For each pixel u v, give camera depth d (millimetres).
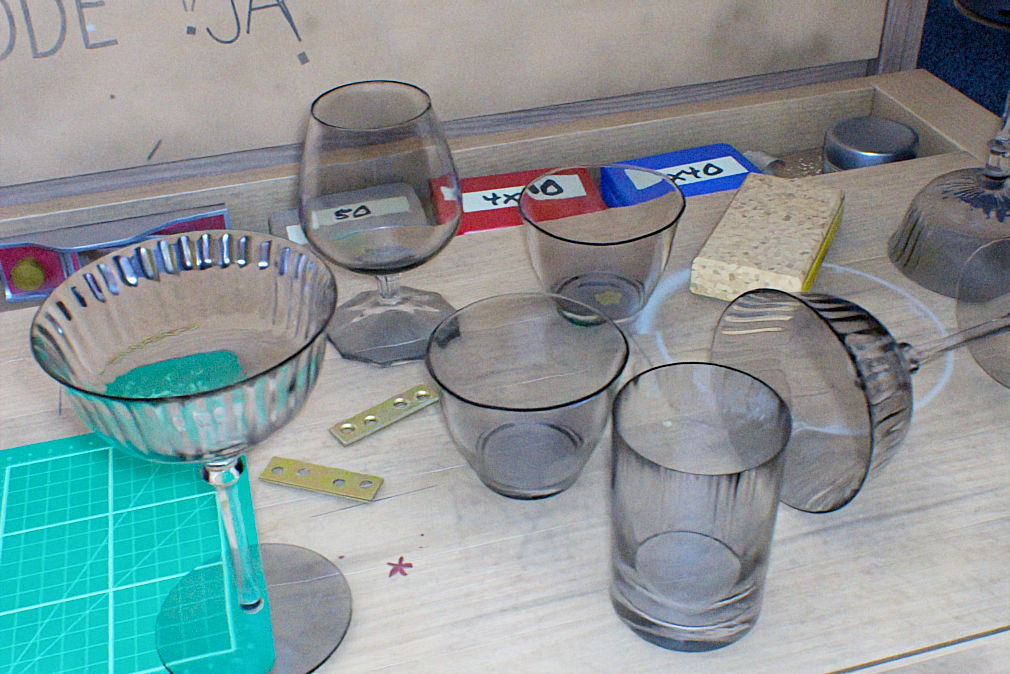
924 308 670
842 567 507
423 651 477
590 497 549
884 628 479
